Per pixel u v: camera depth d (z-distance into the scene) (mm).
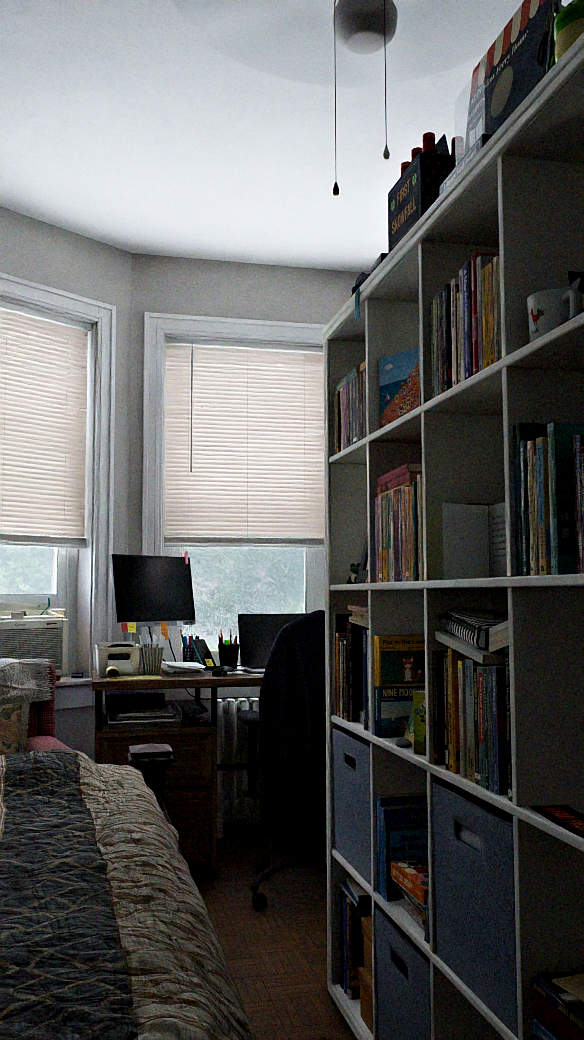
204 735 3280
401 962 1966
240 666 3824
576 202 1434
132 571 3584
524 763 1332
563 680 1358
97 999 931
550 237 1418
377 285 2009
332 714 2347
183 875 1429
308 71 2719
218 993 1016
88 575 3891
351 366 2441
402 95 2852
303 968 2481
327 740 2360
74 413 3913
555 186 1428
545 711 1347
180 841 3234
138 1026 865
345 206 3666
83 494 3925
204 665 3585
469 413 1743
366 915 2230
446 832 1585
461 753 1541
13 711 2959
